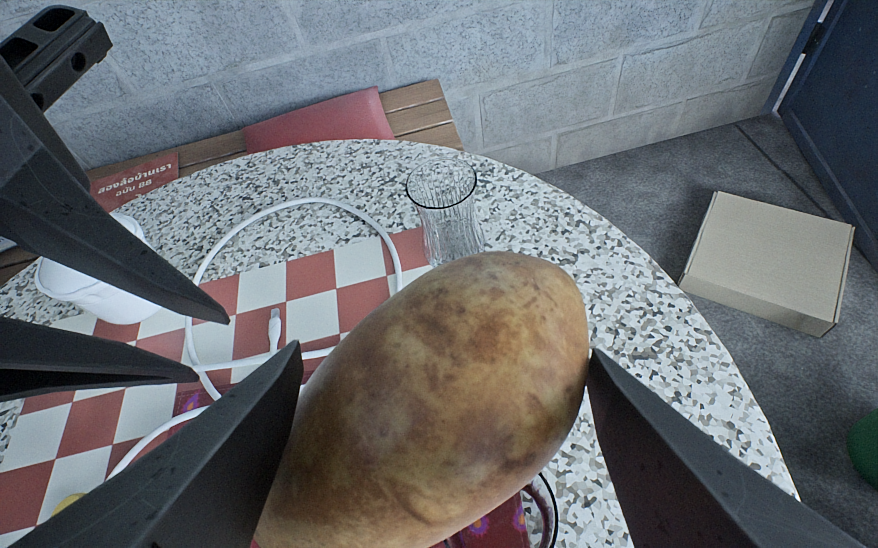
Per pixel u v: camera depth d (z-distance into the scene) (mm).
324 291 437
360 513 93
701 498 73
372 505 92
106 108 1055
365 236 470
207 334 430
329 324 414
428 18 1035
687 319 363
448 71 1144
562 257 416
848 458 899
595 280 396
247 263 474
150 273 112
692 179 1366
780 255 1100
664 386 336
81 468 372
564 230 433
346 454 95
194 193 555
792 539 63
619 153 1477
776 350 1040
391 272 437
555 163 1466
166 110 1083
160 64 1000
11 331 97
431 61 1115
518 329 98
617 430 98
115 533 61
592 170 1453
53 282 383
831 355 1015
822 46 1247
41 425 402
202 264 476
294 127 989
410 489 91
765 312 1068
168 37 961
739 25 1201
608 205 1361
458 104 1223
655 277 389
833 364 1004
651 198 1350
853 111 1154
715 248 1139
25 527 351
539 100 1263
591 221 434
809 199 1260
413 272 433
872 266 1119
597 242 419
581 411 335
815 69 1285
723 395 326
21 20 890
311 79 1092
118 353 103
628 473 94
